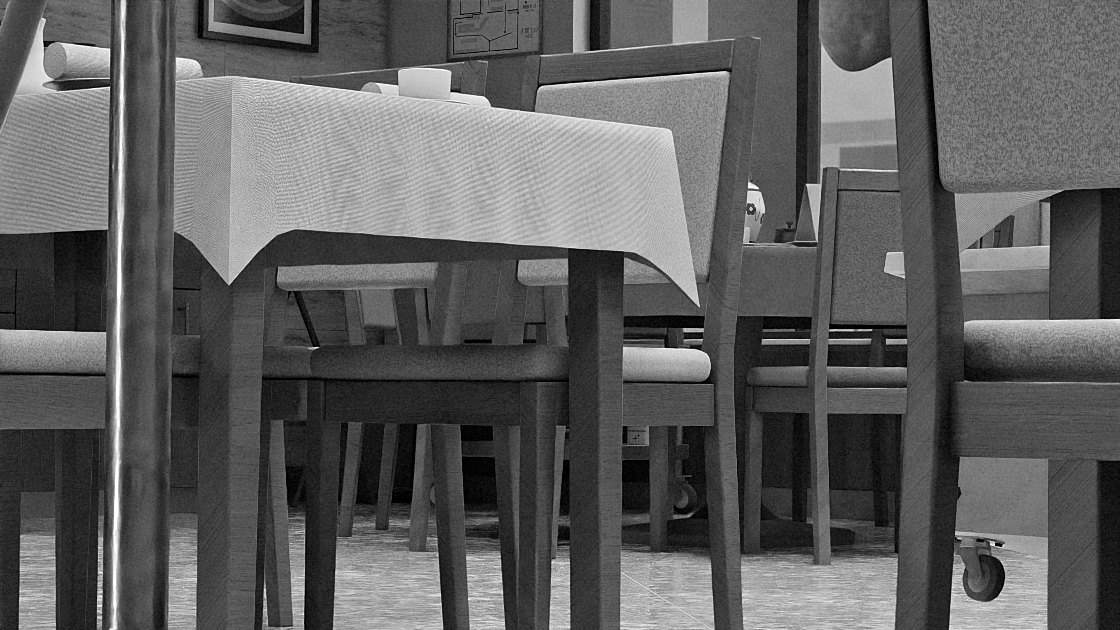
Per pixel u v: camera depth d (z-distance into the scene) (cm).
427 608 522.1
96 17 939.7
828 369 675.1
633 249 379.9
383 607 523.4
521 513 385.3
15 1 214.4
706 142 422.1
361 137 341.7
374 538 761.3
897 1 228.2
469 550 709.7
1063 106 220.1
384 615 505.1
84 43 912.1
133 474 221.0
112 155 222.7
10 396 316.6
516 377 386.7
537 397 384.1
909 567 228.5
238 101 326.8
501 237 359.4
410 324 1033.2
